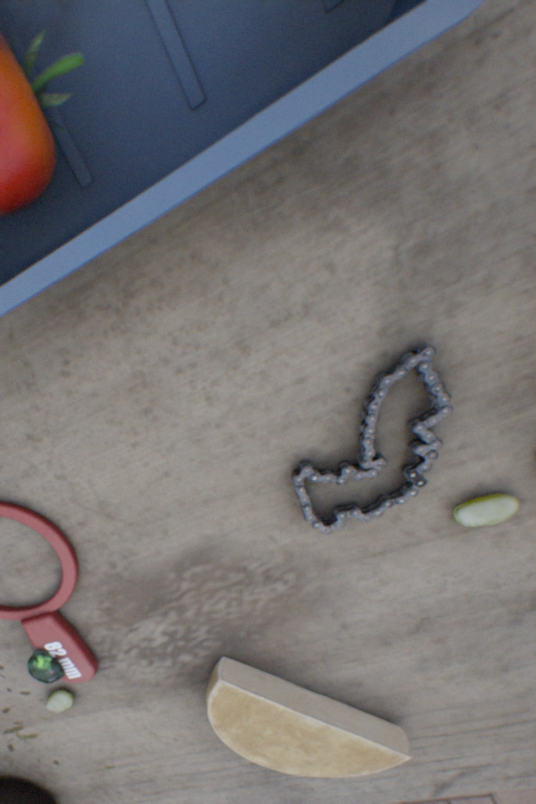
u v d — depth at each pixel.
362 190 0.218
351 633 0.342
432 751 0.387
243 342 0.258
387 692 0.364
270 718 0.358
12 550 0.353
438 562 0.303
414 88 0.200
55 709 0.420
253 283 0.243
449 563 0.303
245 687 0.351
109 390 0.282
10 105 0.183
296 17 0.194
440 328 0.240
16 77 0.181
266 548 0.318
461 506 0.276
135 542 0.333
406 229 0.223
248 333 0.255
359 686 0.365
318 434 0.276
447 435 0.265
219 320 0.254
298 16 0.194
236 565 0.328
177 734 0.427
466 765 0.389
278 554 0.319
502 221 0.216
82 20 0.205
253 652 0.365
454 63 0.195
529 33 0.188
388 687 0.361
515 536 0.287
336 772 0.377
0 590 0.375
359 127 0.209
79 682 0.395
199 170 0.178
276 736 0.367
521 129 0.201
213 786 0.456
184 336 0.261
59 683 0.418
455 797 1.558
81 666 0.384
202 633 0.364
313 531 0.307
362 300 0.239
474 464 0.270
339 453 0.279
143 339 0.265
